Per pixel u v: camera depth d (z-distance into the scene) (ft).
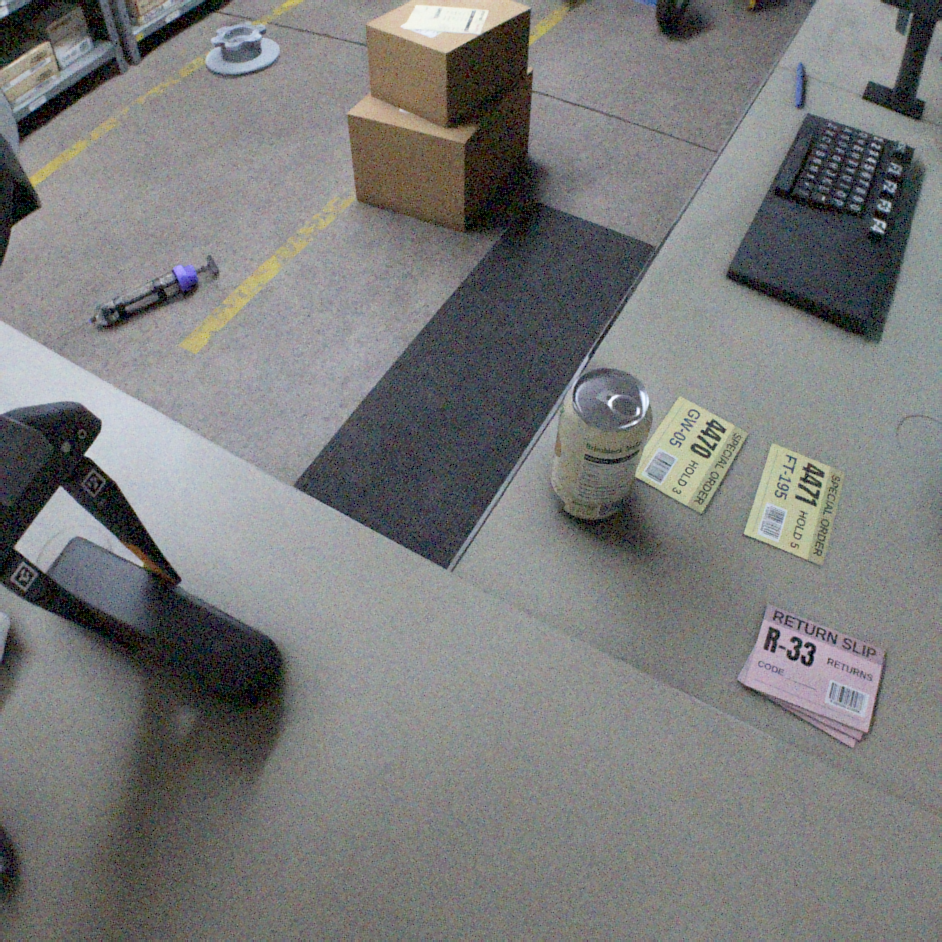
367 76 8.946
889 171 2.854
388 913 1.389
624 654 1.873
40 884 1.389
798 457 2.186
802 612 1.926
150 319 6.684
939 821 1.455
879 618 1.912
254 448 5.911
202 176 7.852
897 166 2.877
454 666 1.672
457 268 7.000
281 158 7.994
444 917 1.386
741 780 1.526
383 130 6.720
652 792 1.518
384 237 7.243
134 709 1.605
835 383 2.349
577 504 1.995
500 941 1.361
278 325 6.619
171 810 1.488
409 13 6.418
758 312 2.515
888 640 1.877
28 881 1.391
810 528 2.057
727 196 2.862
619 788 1.524
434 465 5.795
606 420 1.771
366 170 7.187
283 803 1.505
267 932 1.363
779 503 2.101
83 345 6.526
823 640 1.866
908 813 1.469
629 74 9.017
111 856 1.430
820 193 2.783
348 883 1.420
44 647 1.677
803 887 1.399
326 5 10.138
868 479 2.151
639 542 2.043
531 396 6.153
